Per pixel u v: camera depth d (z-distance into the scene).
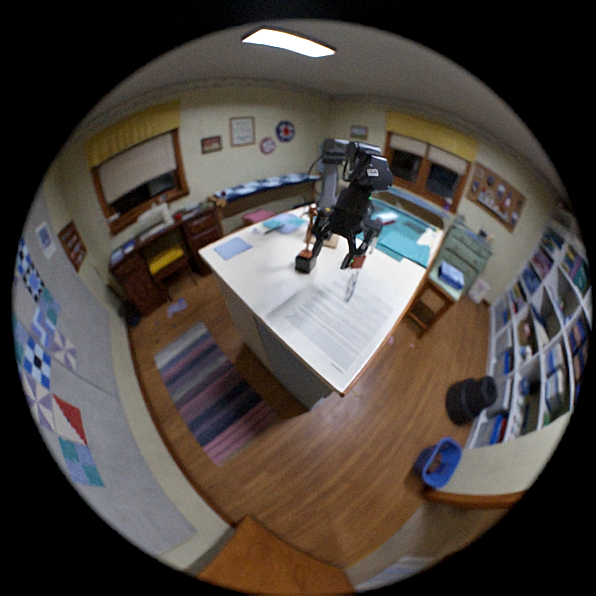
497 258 1.398
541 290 0.596
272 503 0.678
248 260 0.684
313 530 0.525
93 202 0.636
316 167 2.554
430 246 0.871
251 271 0.643
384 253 0.756
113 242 1.094
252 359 1.354
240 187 1.796
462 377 1.212
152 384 1.111
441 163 1.322
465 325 1.601
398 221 1.039
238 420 1.047
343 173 0.331
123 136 0.425
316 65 0.535
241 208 2.188
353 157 0.278
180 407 1.040
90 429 0.237
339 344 0.472
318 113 1.688
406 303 0.573
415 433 0.969
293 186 2.545
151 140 0.737
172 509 0.289
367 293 0.592
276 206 2.600
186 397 1.097
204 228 1.554
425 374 1.272
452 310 1.741
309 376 0.592
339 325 0.510
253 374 1.278
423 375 1.268
